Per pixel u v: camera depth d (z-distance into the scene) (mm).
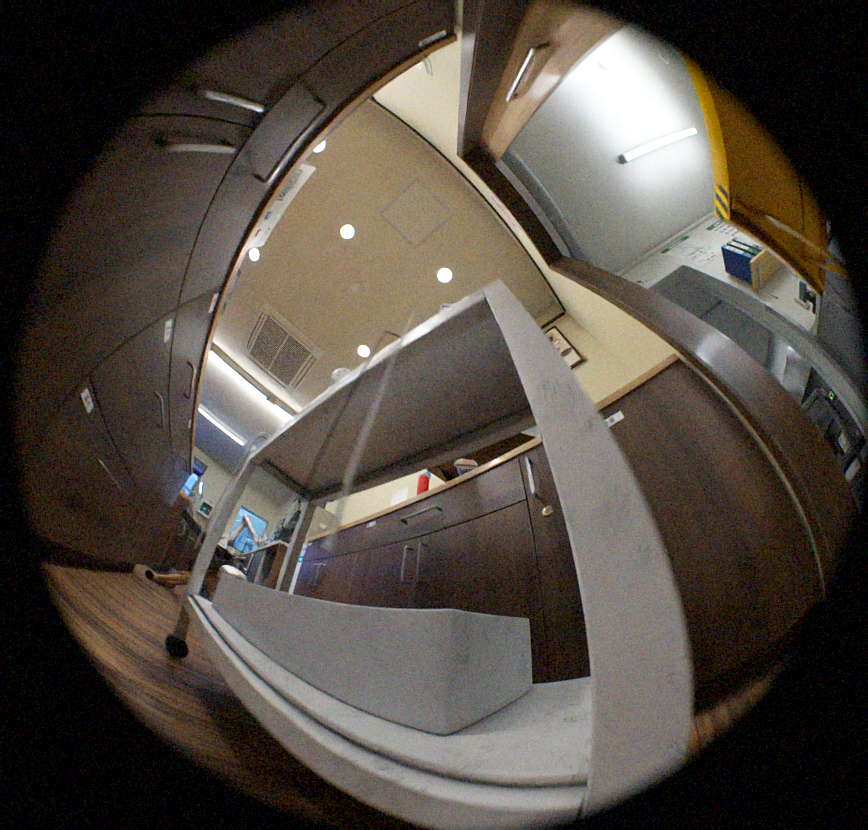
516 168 1211
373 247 1986
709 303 1702
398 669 123
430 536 826
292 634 188
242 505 4661
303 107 182
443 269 2110
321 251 1986
